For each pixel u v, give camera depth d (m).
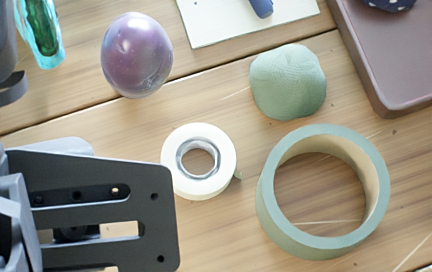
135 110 0.852
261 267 0.825
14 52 0.390
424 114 0.865
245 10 0.874
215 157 0.831
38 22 0.777
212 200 0.837
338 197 0.843
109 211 0.422
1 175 0.394
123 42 0.770
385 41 0.874
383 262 0.832
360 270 0.829
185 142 0.835
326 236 0.834
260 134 0.852
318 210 0.839
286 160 0.848
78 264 0.424
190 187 0.819
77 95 0.852
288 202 0.840
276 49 0.843
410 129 0.861
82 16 0.869
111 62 0.785
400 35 0.876
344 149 0.826
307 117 0.858
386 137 0.858
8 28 0.377
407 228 0.840
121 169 0.420
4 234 0.359
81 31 0.866
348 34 0.854
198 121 0.852
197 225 0.831
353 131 0.805
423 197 0.847
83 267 0.439
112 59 0.782
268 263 0.826
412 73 0.868
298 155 0.850
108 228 0.826
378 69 0.867
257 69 0.833
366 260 0.831
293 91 0.822
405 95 0.863
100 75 0.857
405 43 0.875
